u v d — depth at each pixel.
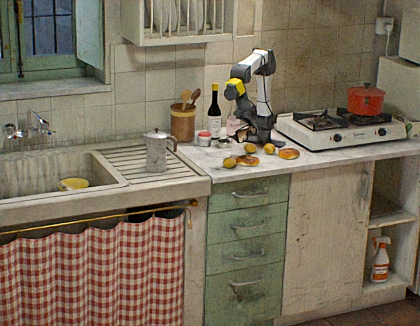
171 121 3.924
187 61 3.967
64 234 3.312
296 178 3.756
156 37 3.722
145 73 3.895
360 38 4.347
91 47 3.719
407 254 4.304
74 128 3.835
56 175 3.735
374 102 4.002
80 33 3.797
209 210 3.613
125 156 3.766
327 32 4.248
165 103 3.991
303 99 4.321
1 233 3.214
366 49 4.386
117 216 3.404
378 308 4.297
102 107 3.860
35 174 3.690
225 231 3.686
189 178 3.508
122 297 3.568
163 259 3.560
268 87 3.828
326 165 3.760
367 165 3.907
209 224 3.638
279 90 4.240
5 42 3.736
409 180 4.214
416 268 4.339
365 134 3.964
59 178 3.746
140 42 3.575
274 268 3.874
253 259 3.804
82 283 3.427
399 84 4.280
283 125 4.044
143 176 3.529
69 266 3.363
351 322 4.160
